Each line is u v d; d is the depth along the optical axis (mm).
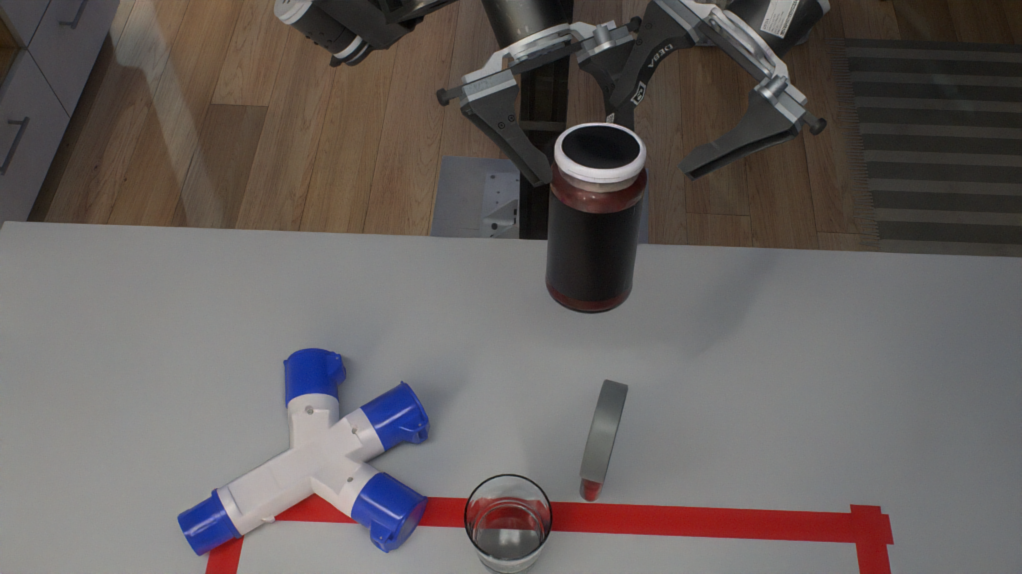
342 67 2333
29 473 905
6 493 894
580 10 2446
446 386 956
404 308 1007
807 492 895
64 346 981
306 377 904
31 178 2008
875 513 883
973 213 2078
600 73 701
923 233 2049
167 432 928
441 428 931
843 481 901
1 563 858
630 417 937
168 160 2168
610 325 995
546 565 857
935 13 2440
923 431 929
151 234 1060
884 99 2266
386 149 2187
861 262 1039
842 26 2413
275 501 848
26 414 939
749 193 2116
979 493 894
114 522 879
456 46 2373
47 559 860
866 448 919
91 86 2297
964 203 2094
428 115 2245
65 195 2113
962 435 926
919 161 2160
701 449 918
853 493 894
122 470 907
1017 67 2325
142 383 958
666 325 995
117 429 930
